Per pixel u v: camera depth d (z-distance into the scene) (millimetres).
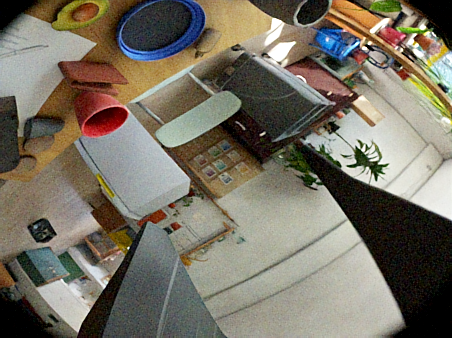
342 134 2676
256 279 2342
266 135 2385
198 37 471
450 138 1999
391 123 2628
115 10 277
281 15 328
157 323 64
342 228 2358
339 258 2251
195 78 1026
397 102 2513
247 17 472
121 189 1304
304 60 2569
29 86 311
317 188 2588
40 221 2347
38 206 2081
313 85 2446
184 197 2725
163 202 1584
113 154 1385
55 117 437
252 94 1715
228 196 2677
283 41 1950
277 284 2302
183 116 986
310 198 2574
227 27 482
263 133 2392
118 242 3491
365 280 1482
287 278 2306
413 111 2351
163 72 535
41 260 3032
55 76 337
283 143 2351
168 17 356
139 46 399
